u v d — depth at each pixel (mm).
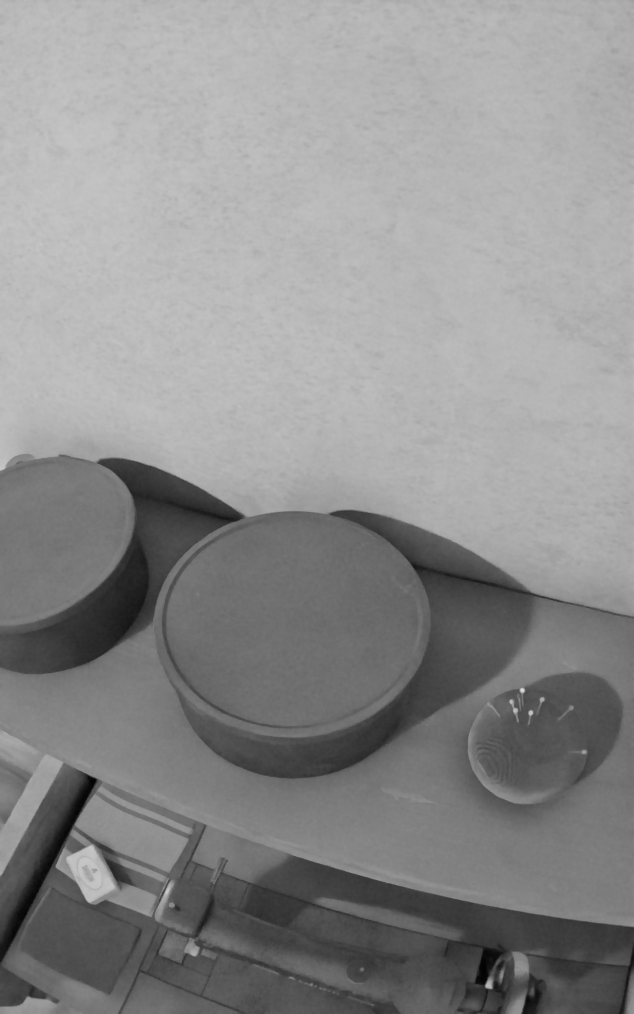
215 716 295
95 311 391
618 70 205
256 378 388
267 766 325
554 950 691
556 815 312
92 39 261
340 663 321
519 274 289
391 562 371
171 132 291
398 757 345
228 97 270
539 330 305
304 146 278
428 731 357
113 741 348
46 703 363
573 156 240
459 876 290
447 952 705
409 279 311
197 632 334
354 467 411
